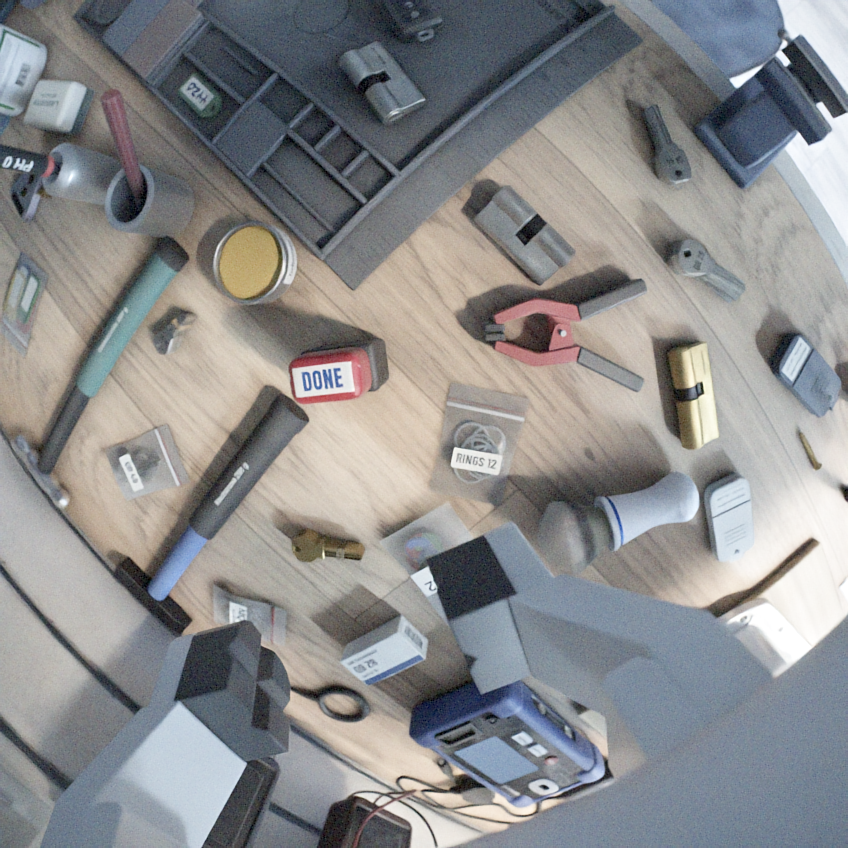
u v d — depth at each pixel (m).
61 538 0.351
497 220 0.261
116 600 0.360
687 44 0.218
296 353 0.307
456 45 0.238
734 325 0.269
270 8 0.237
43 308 0.320
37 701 0.228
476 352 0.295
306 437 0.322
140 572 0.374
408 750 0.406
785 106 0.179
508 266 0.279
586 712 0.357
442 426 0.310
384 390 0.308
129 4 0.224
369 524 0.335
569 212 0.265
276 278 0.278
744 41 0.411
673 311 0.273
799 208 0.238
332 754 0.422
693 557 0.317
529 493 0.316
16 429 0.359
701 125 0.226
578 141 0.251
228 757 0.053
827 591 0.302
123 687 0.301
